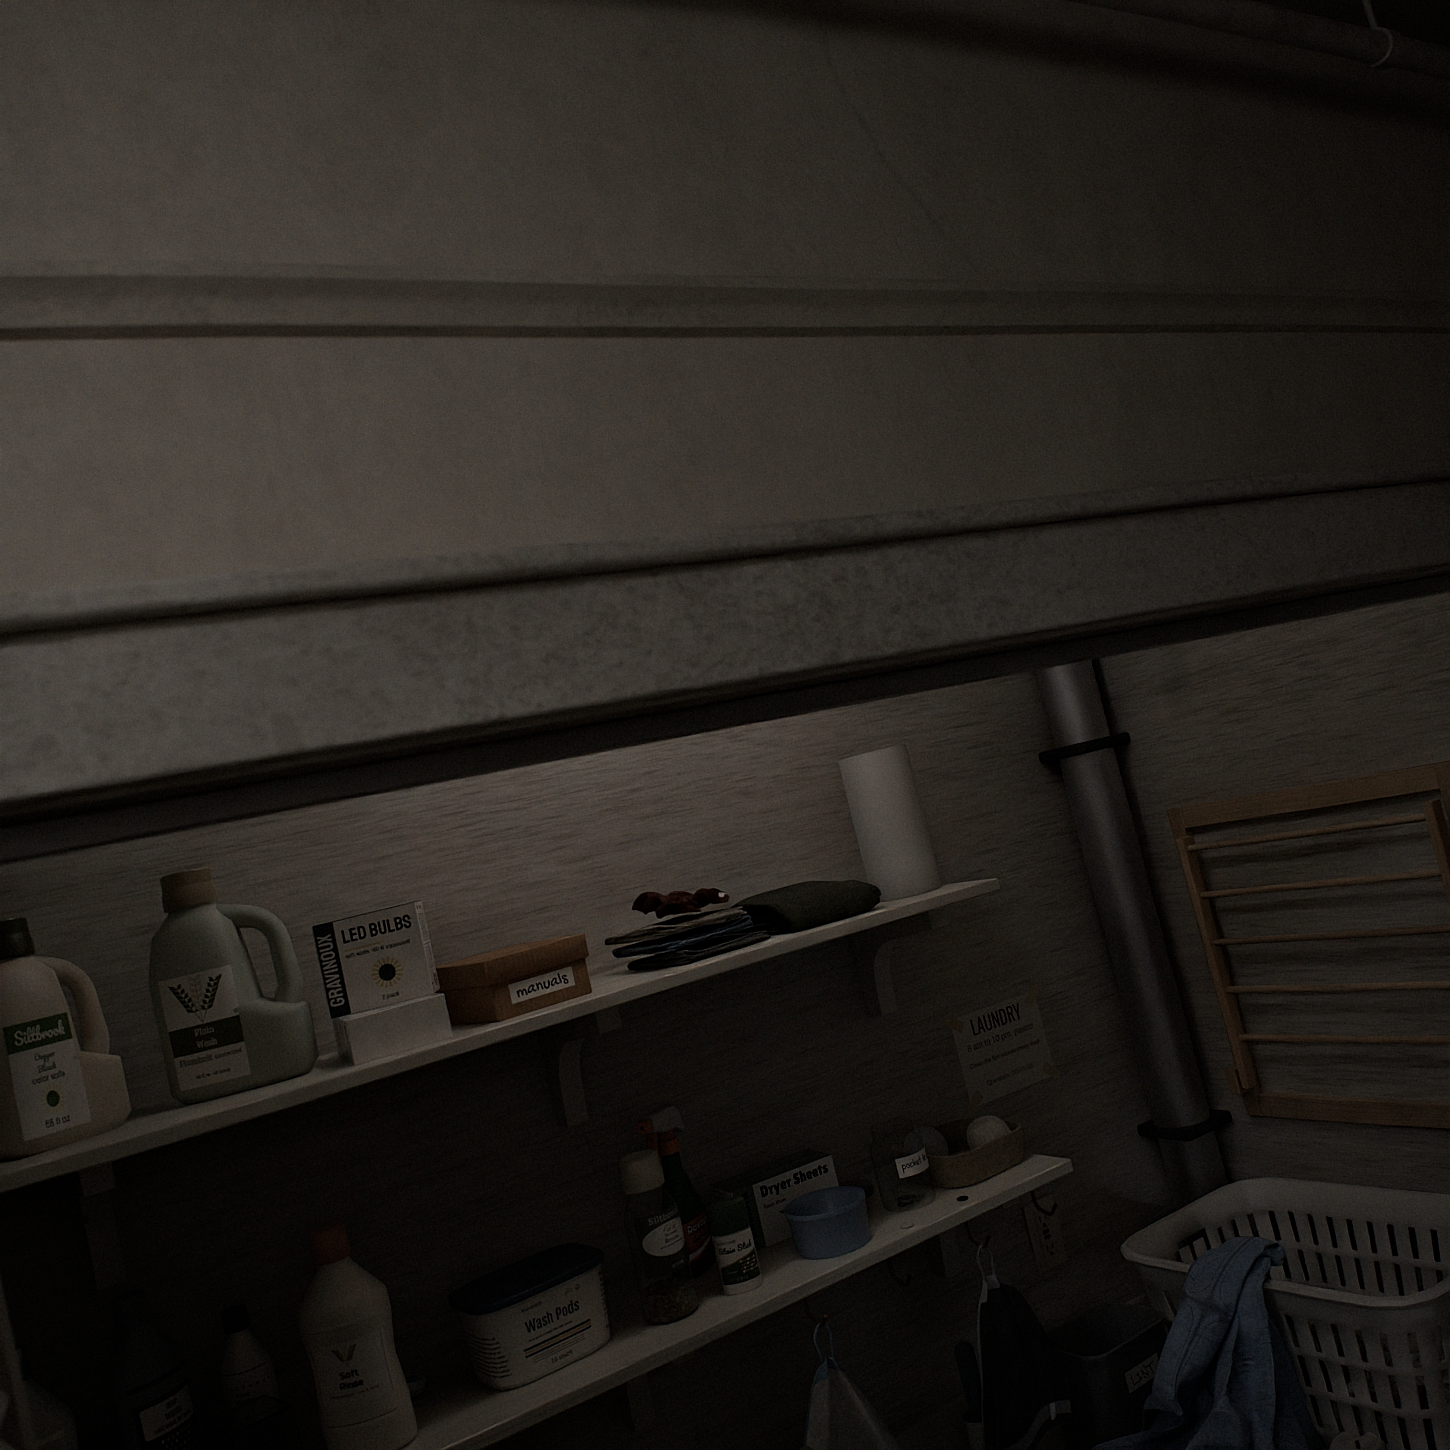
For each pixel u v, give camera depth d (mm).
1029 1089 2281
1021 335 1195
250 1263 1630
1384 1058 2066
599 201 994
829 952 2131
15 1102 1351
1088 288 1218
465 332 914
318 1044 1717
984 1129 1950
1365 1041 2043
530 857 1906
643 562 918
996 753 2388
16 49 801
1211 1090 2374
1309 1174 2222
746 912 1812
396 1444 1437
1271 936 2163
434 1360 1705
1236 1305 1811
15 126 792
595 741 960
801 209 1092
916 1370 2068
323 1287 1451
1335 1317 1761
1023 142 1244
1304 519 1318
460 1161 1779
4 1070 1350
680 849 2030
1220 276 1356
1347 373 1437
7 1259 1502
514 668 868
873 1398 2022
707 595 954
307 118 889
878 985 2113
